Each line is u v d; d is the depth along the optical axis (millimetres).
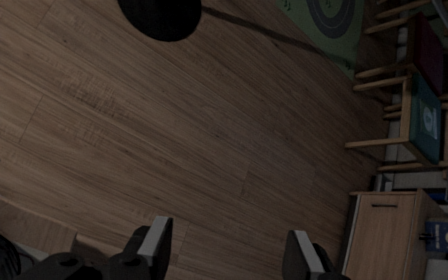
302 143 1900
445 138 2179
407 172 2317
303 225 1840
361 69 2409
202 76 1524
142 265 103
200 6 1545
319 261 119
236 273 1524
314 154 1957
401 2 3063
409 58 2057
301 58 1978
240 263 1545
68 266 95
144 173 1305
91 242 1146
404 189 2255
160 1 1407
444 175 2074
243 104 1657
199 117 1491
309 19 2074
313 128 1976
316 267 115
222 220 1509
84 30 1208
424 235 1689
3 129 1007
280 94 1829
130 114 1294
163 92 1394
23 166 1035
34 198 1046
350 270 1880
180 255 1360
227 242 1512
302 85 1955
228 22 1654
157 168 1342
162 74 1399
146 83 1350
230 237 1526
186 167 1424
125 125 1277
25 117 1054
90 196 1165
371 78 2490
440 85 2180
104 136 1222
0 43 1019
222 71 1598
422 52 2024
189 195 1419
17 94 1044
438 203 2050
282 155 1790
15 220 357
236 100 1633
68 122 1144
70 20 1177
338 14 2300
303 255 123
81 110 1177
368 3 2626
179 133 1421
